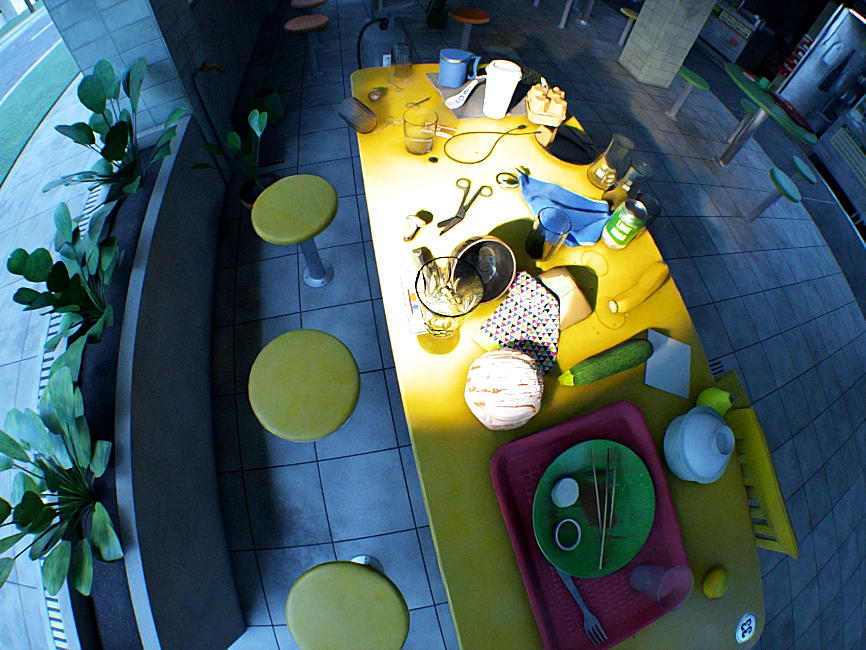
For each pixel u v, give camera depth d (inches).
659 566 18.59
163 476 31.71
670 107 97.80
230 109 73.96
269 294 56.43
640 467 20.48
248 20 83.07
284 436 31.76
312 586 26.53
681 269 66.57
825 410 56.58
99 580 22.93
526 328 24.51
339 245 61.08
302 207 42.33
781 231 79.47
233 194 64.46
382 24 51.15
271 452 46.98
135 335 31.88
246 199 56.47
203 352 48.89
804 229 83.20
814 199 94.59
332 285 57.94
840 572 40.19
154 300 36.71
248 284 56.83
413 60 89.89
